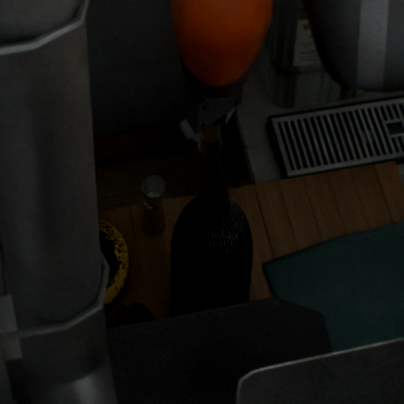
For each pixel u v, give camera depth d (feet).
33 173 2.342
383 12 4.192
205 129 5.242
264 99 8.146
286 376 3.169
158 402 3.775
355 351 3.159
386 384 3.317
